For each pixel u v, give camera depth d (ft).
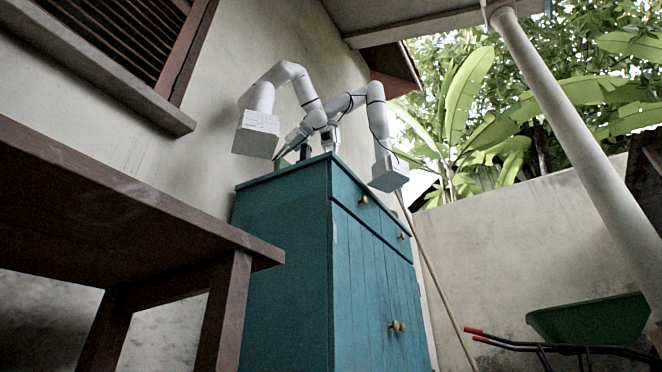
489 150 19.107
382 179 4.288
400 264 4.714
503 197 11.180
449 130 16.682
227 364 1.638
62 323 2.212
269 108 3.761
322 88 8.008
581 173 5.158
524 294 9.450
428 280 10.705
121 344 2.059
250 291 3.158
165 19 4.992
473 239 10.832
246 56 5.350
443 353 9.468
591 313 6.971
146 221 1.592
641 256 4.221
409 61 12.845
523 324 9.086
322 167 3.653
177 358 2.827
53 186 1.304
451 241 11.083
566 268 9.383
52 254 1.750
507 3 7.644
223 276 1.856
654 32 14.918
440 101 19.797
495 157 22.708
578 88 14.572
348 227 3.517
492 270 10.113
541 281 9.455
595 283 8.939
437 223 11.615
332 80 8.880
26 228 1.527
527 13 9.179
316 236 3.193
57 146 1.229
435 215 11.805
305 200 3.495
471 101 17.309
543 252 9.826
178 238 1.766
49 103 2.554
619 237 4.493
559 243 9.786
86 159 1.306
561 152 23.057
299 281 3.004
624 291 8.610
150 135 3.274
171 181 3.326
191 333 3.011
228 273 1.853
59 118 2.584
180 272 2.058
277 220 3.501
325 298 2.817
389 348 3.484
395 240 4.860
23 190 1.303
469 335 9.450
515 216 10.694
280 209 3.568
